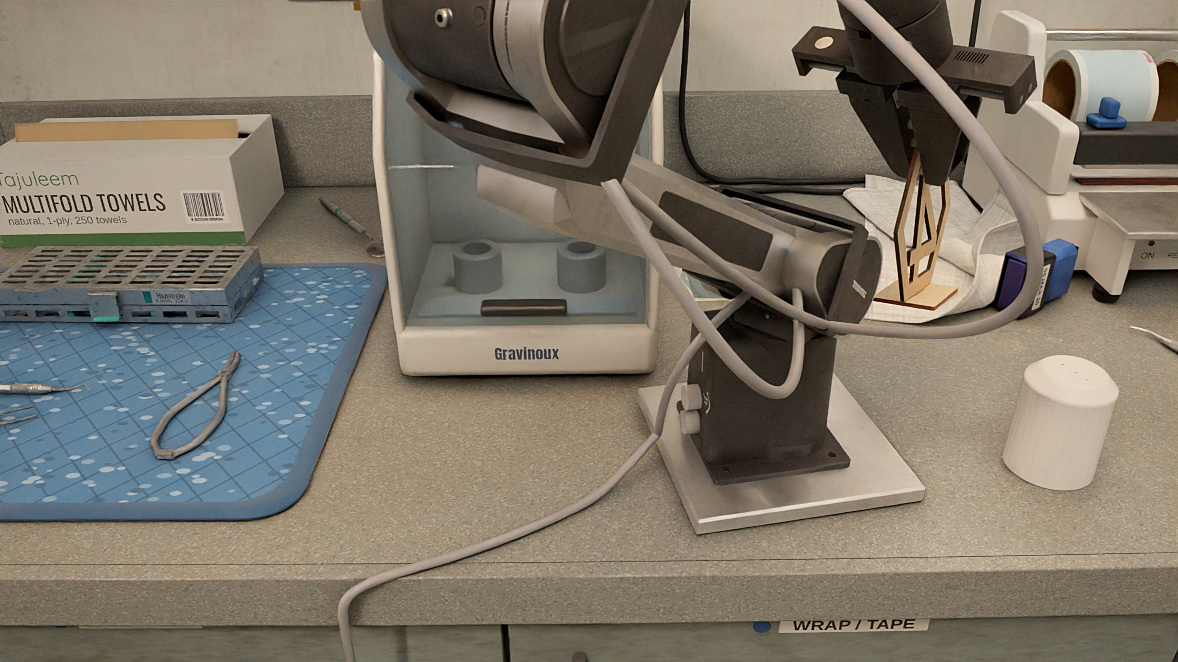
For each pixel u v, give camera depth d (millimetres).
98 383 703
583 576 532
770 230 479
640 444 639
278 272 864
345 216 962
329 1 983
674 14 328
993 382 701
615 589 536
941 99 311
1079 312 794
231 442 637
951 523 566
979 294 777
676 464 599
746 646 601
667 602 542
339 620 534
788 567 536
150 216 915
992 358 730
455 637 596
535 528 560
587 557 545
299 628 592
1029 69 512
